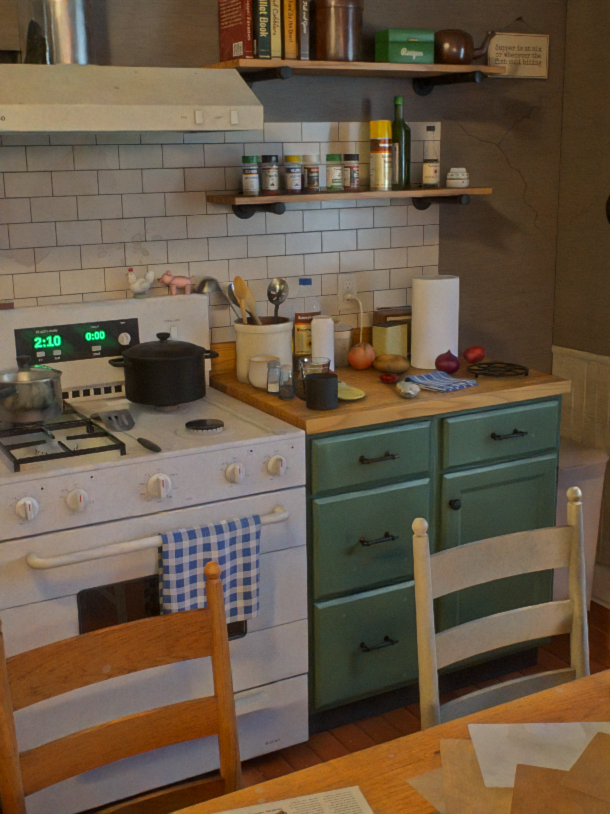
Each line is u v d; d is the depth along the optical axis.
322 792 1.295
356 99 3.107
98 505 2.285
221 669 1.537
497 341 3.553
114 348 2.823
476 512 2.845
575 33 3.385
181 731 1.534
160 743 1.524
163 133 2.833
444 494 2.772
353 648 2.725
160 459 2.333
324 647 2.679
